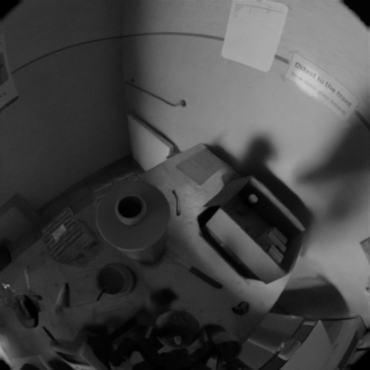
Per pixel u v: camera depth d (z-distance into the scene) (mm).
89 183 1545
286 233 474
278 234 455
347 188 295
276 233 456
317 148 348
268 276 343
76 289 315
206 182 616
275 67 307
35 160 880
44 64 450
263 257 345
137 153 1467
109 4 364
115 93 1073
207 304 355
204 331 147
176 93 711
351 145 234
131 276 341
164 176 605
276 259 361
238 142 610
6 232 814
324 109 263
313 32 123
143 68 764
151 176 597
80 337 207
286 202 556
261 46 286
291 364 168
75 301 292
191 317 165
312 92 265
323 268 474
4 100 360
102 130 1265
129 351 103
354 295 268
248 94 446
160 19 424
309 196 449
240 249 390
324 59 163
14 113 495
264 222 536
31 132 712
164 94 783
